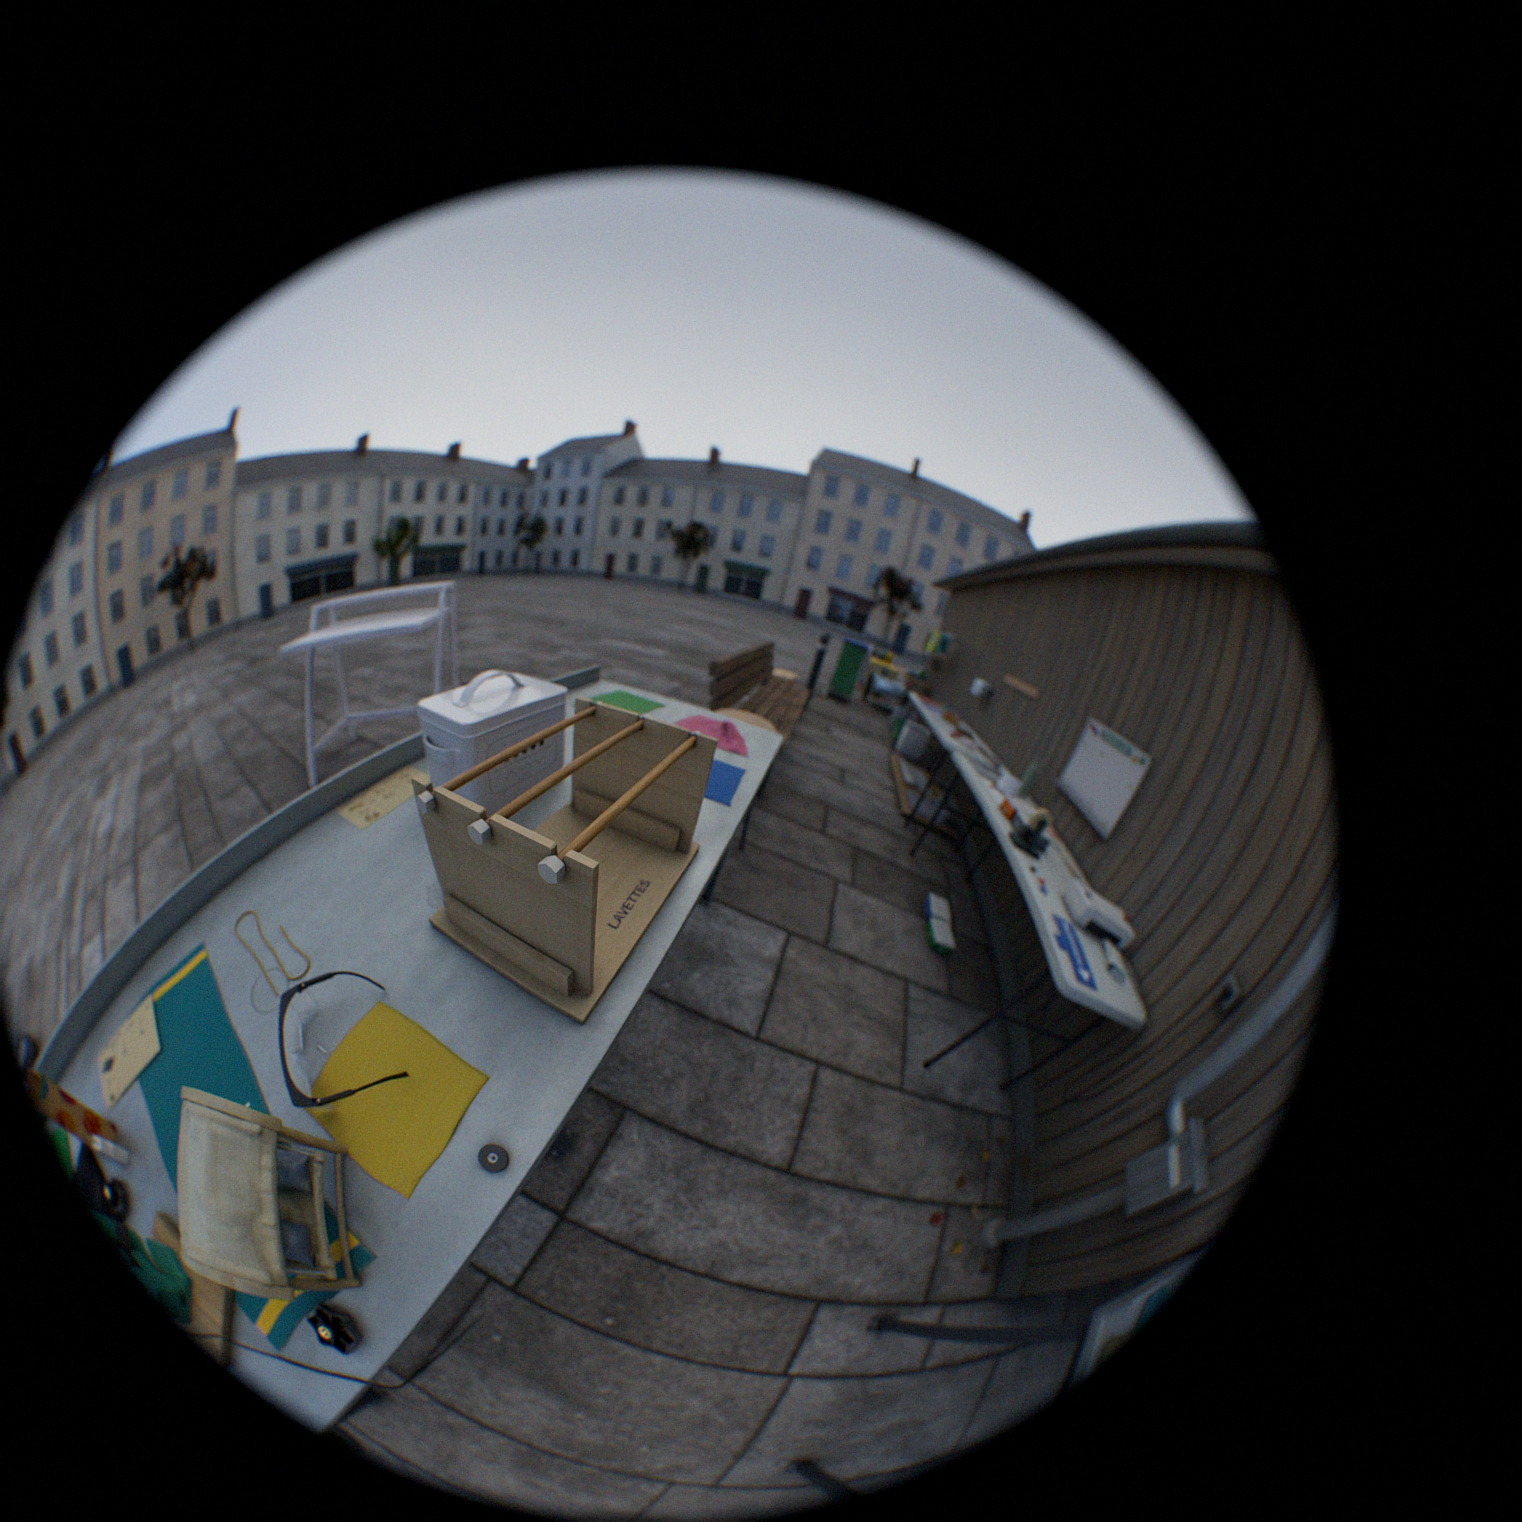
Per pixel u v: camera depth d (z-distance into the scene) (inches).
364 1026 13.46
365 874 20.29
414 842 23.29
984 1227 22.36
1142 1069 16.01
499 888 15.11
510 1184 10.31
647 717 21.90
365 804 25.32
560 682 47.04
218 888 15.36
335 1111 10.04
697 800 23.39
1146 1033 17.98
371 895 19.24
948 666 148.30
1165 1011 16.02
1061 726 56.17
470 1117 12.02
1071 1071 28.99
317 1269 3.77
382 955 16.59
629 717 22.21
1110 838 36.67
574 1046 15.52
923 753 161.81
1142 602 22.74
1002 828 46.35
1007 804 50.31
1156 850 25.02
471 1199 9.40
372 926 17.71
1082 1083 25.61
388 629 57.90
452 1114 11.82
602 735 23.71
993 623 99.15
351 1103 10.63
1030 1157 26.91
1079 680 48.71
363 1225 6.86
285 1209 4.99
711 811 31.50
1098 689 41.84
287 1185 5.61
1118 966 23.89
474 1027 15.15
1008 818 49.34
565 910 13.73
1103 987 22.50
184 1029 8.30
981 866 83.14
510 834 12.73
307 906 17.29
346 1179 8.05
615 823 26.52
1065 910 32.44
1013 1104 37.54
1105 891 35.59
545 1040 15.47
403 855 22.20
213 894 14.96
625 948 19.44
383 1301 4.54
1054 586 55.27
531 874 13.45
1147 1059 15.91
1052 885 36.47
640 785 16.52
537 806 28.44
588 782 26.31
